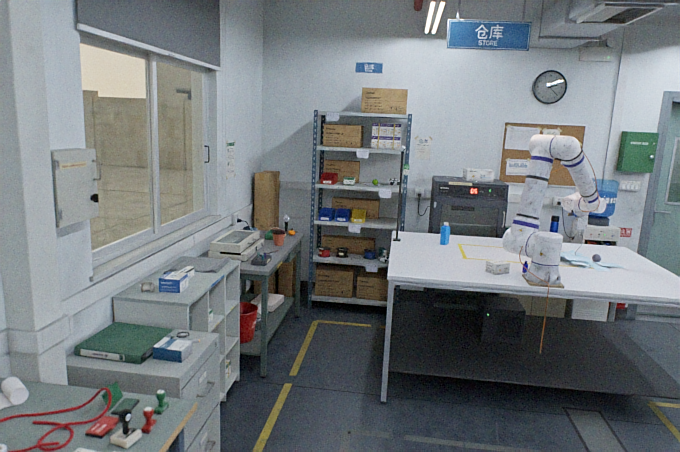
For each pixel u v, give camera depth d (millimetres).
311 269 4634
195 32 3215
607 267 3377
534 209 2998
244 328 3499
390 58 4634
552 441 2854
